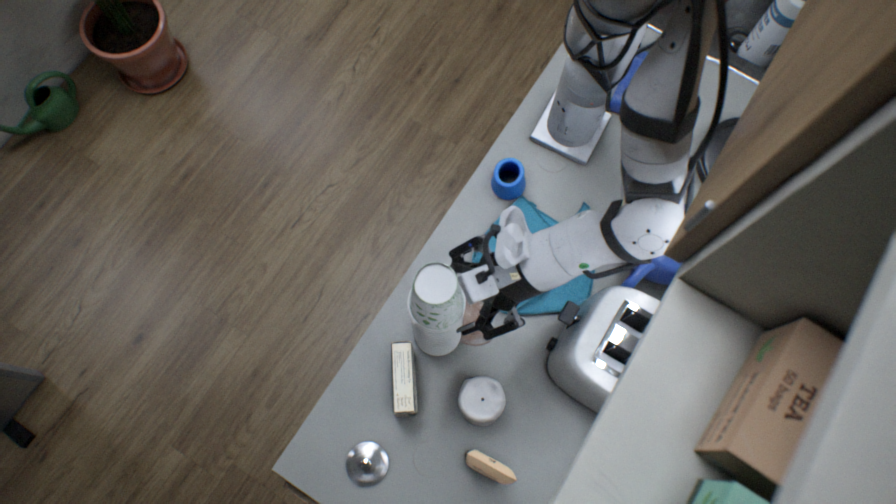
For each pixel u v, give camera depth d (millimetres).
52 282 2040
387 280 2052
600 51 790
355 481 1021
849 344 264
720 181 523
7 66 2033
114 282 2042
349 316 2017
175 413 1926
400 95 2247
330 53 2294
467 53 2299
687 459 526
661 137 612
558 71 1248
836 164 344
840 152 342
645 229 685
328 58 2288
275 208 2120
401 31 2323
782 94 485
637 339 901
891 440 240
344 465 1033
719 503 458
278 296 2033
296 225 2103
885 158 321
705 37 550
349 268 2062
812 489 235
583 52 842
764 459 460
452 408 1060
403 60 2288
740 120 618
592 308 923
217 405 1934
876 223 366
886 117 306
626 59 907
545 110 1206
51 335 1991
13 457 1886
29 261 2060
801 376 477
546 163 1190
